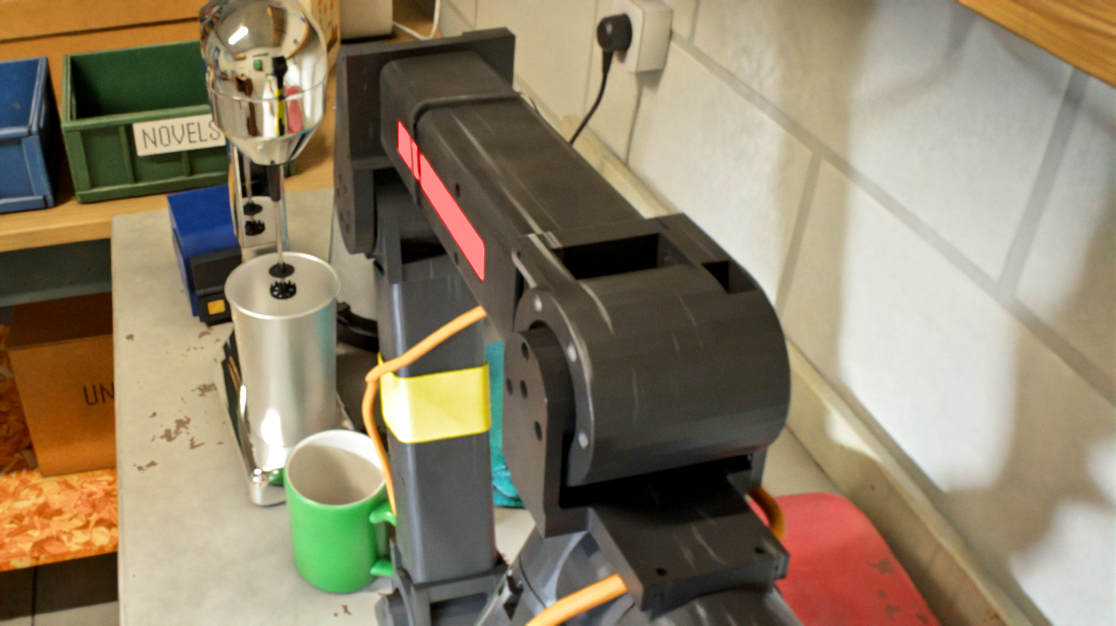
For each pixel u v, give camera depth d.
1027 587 0.655
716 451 0.291
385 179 0.512
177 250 1.059
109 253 1.391
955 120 0.677
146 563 0.793
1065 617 0.623
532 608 0.333
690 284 0.291
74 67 1.489
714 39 0.976
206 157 1.355
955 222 0.692
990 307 0.668
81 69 1.492
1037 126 0.603
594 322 0.280
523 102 0.427
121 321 1.061
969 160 0.669
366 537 0.729
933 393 0.738
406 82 0.455
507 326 0.346
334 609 0.749
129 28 1.589
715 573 0.275
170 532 0.818
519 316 0.319
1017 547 0.662
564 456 0.298
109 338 1.675
